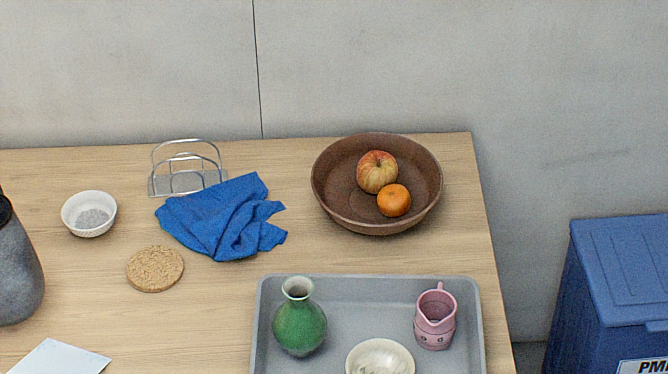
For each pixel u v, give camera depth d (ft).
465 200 6.927
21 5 6.563
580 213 8.043
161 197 6.983
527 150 7.571
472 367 6.005
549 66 7.051
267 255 6.645
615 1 6.709
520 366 8.980
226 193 6.974
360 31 6.796
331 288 6.318
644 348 7.427
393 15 6.719
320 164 6.872
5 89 7.013
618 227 7.698
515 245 8.266
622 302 7.240
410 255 6.629
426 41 6.870
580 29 6.850
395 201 6.689
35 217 6.882
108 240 6.745
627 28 6.859
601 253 7.526
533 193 7.875
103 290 6.482
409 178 6.966
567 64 7.045
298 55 6.910
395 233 6.750
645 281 7.356
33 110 7.146
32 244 6.155
